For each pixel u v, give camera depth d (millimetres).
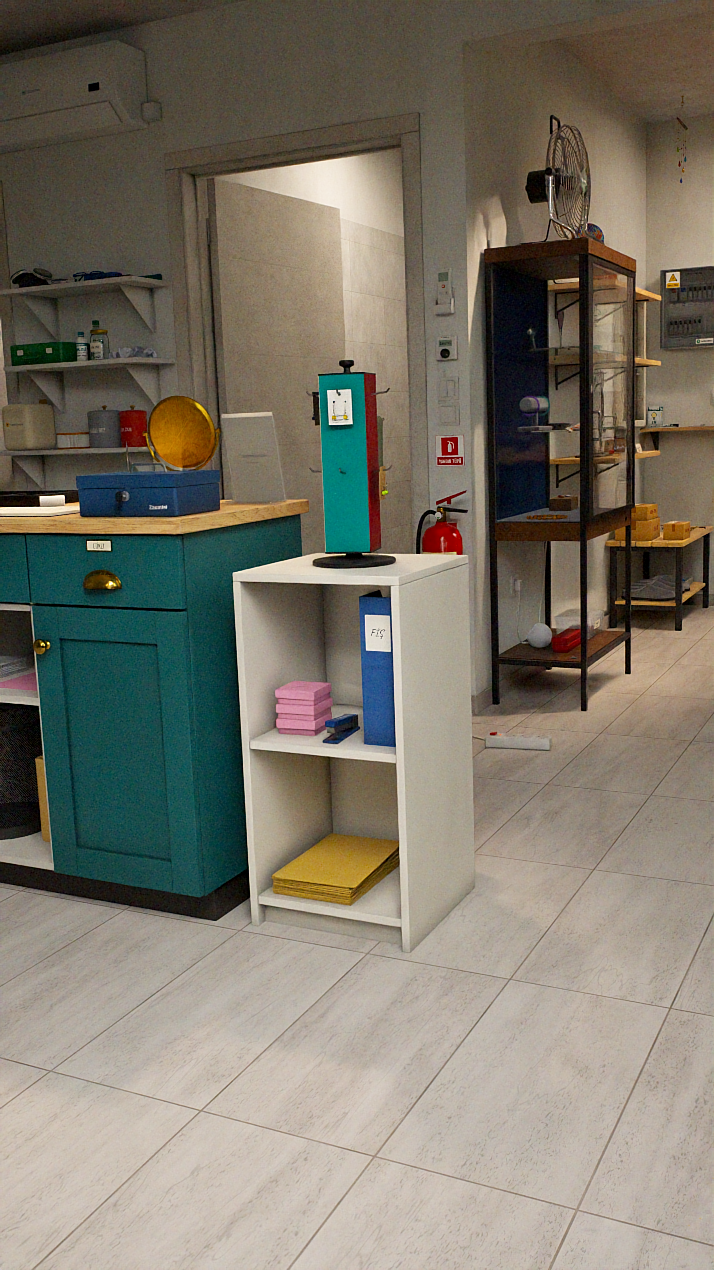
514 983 2290
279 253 5086
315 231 5301
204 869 2561
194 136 4532
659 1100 1882
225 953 2469
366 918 2473
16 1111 1918
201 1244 1588
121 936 2572
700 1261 1522
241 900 2724
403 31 4104
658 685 4761
